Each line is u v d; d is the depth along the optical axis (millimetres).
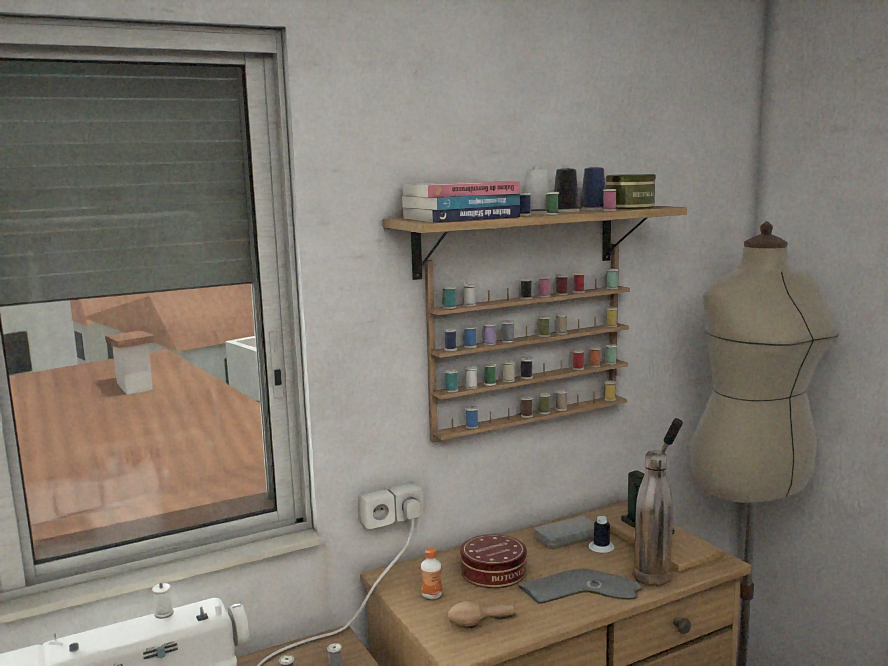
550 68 1912
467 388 1903
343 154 1710
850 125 2026
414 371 1881
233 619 1417
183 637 1347
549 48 1901
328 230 1724
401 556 1953
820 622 2289
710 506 2442
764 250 1970
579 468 2171
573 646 1678
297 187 1676
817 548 2268
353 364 1805
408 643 1702
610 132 2027
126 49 1536
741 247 2313
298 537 1812
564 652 1669
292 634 1851
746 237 2316
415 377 1885
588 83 1970
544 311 2026
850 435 2132
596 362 2066
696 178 2188
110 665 1296
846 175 2053
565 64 1930
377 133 1738
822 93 2085
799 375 1981
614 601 1740
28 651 1299
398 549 1946
